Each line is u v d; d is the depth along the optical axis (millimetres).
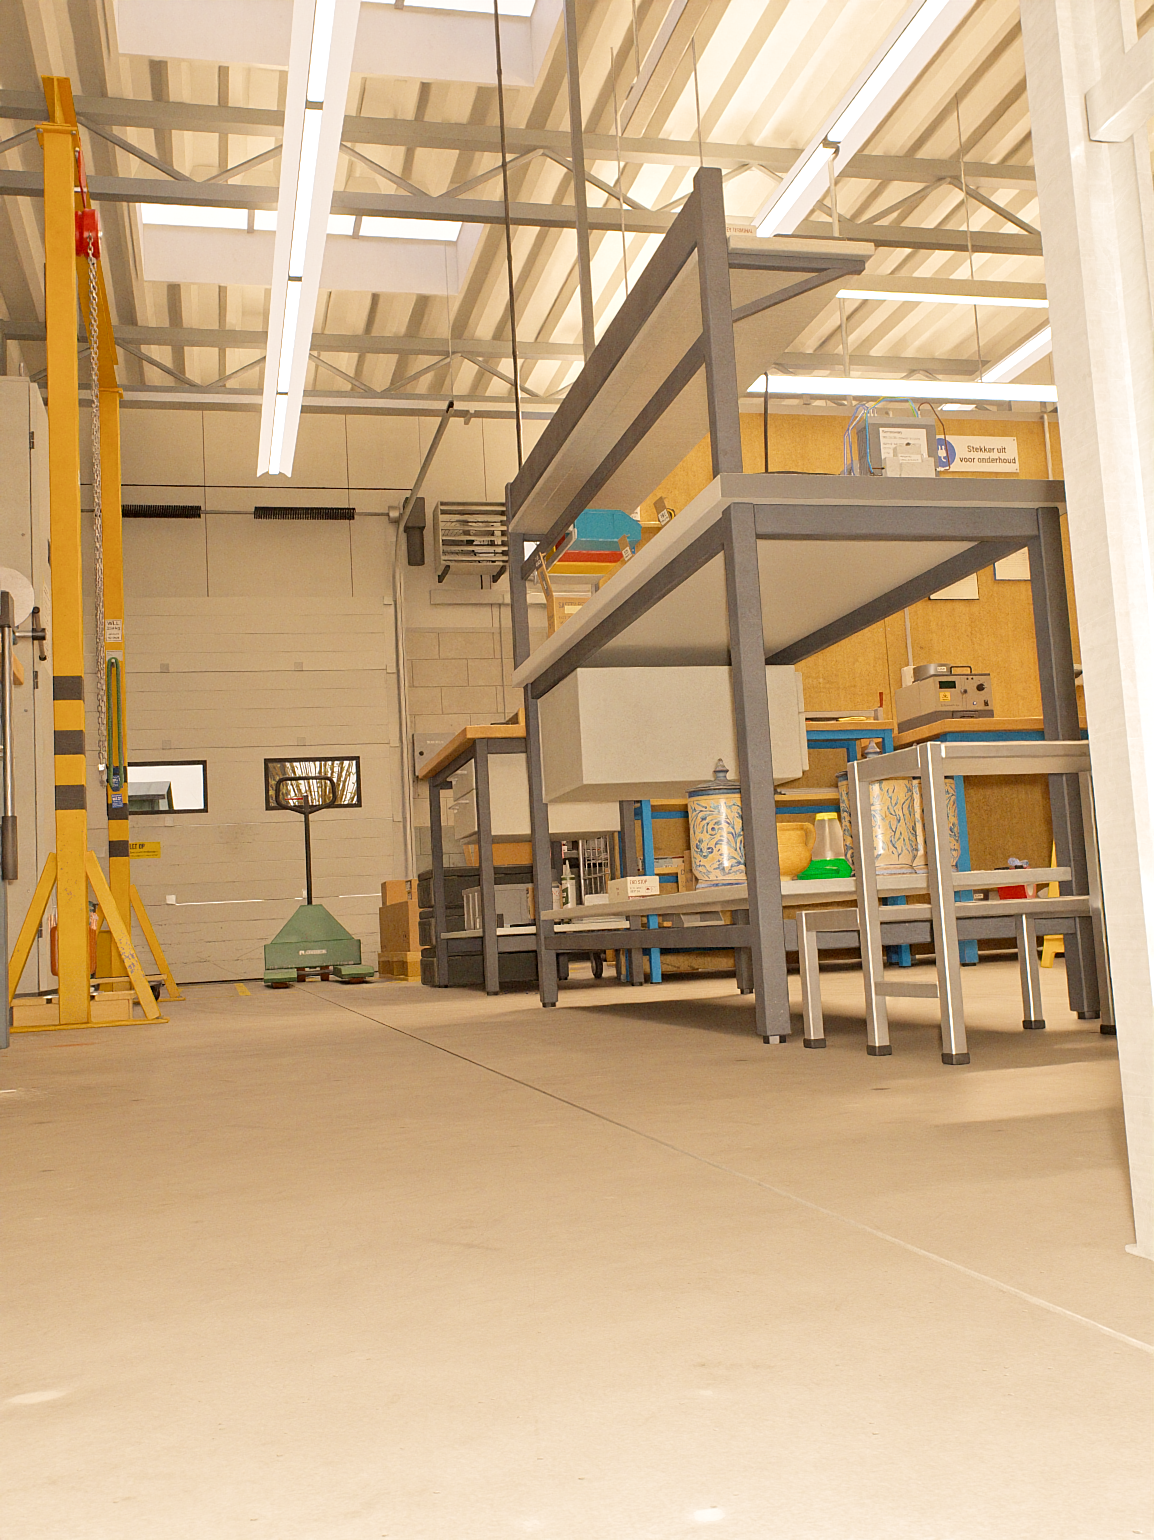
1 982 3419
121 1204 1139
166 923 9999
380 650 10560
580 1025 3048
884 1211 945
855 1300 729
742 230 2501
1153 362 832
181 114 6696
